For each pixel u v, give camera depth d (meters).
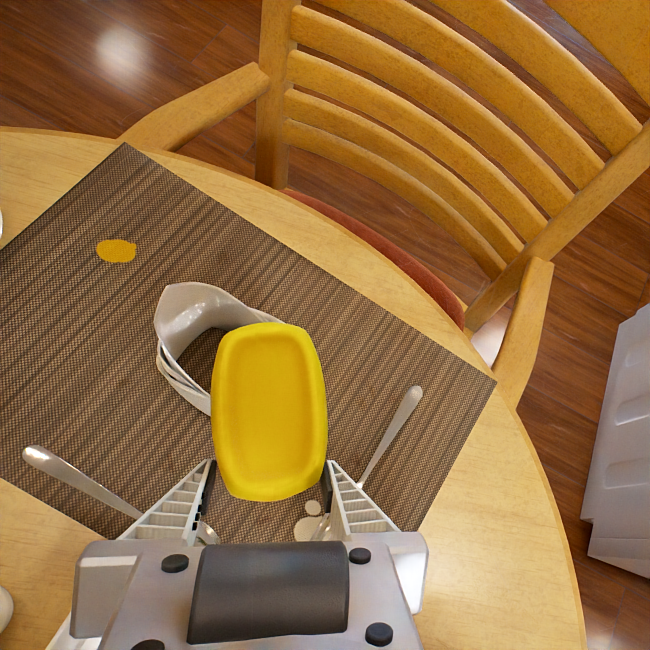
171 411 0.533
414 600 0.185
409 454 0.580
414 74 0.707
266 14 0.683
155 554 0.152
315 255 0.622
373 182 1.504
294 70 0.740
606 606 1.318
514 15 0.618
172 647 0.121
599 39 0.588
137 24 1.461
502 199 0.766
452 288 1.469
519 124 0.688
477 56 0.661
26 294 0.532
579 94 0.631
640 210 1.728
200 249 0.589
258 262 0.601
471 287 1.485
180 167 0.612
